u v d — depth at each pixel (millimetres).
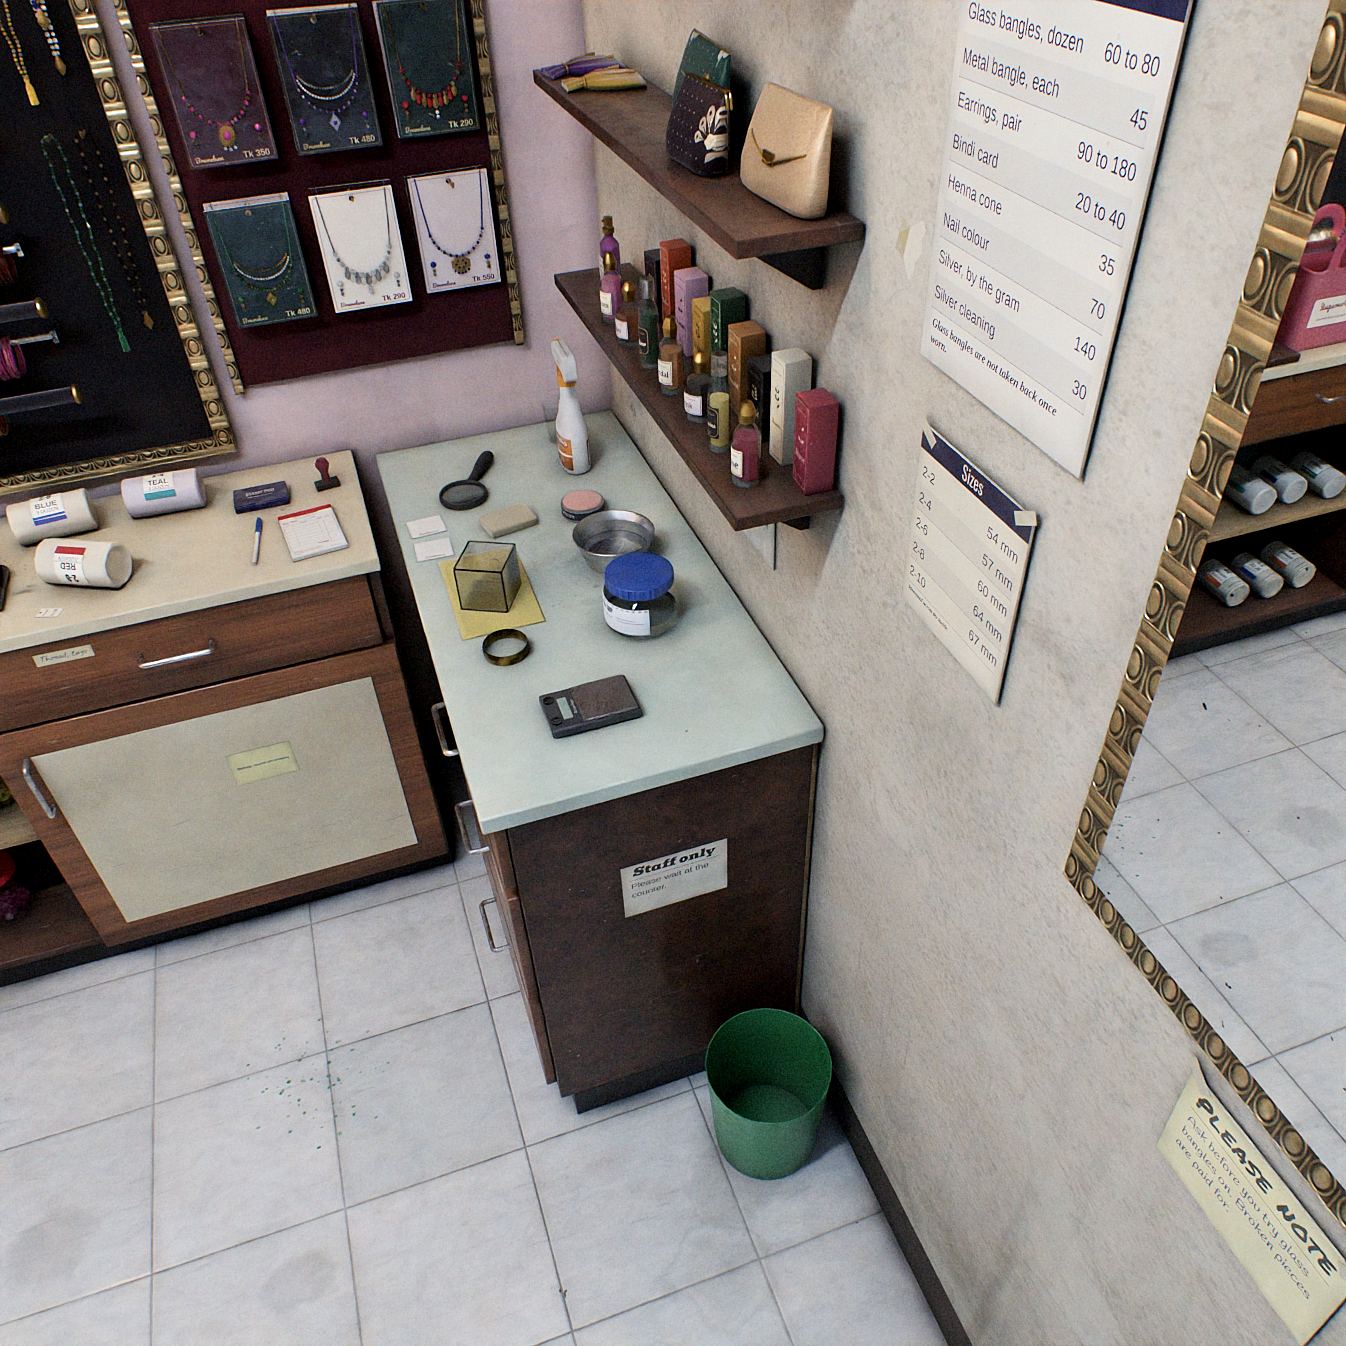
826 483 1225
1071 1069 1052
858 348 1113
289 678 1867
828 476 1220
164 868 2029
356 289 1822
